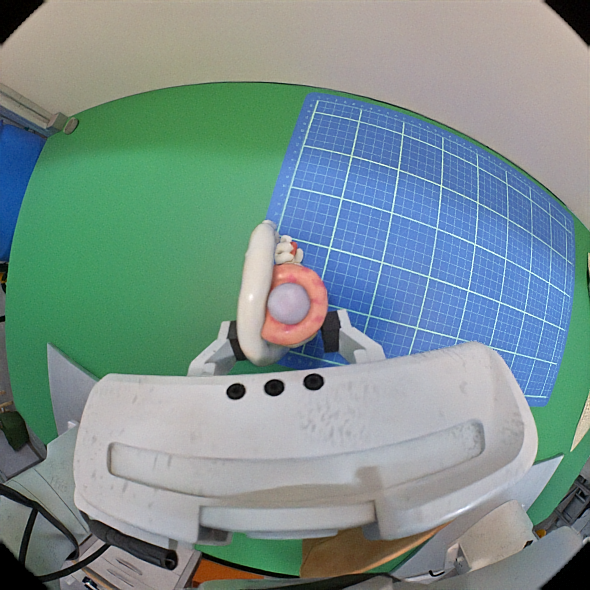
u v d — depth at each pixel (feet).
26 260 0.920
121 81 0.713
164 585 1.468
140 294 0.832
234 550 0.811
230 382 0.324
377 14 0.338
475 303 0.732
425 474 0.198
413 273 0.752
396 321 0.756
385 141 0.756
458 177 0.735
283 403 0.292
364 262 0.764
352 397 0.289
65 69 0.425
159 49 0.545
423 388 0.281
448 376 0.287
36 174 0.932
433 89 0.581
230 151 0.807
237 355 0.460
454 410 0.246
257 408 0.289
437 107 0.665
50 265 0.888
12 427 3.198
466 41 0.293
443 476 0.181
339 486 0.207
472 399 0.250
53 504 0.294
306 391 0.303
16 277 0.936
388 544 0.399
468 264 0.735
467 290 0.735
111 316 0.845
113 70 0.604
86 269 0.859
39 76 0.336
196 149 0.818
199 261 0.813
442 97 0.599
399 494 0.176
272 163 0.795
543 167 0.594
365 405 0.277
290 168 0.782
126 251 0.839
